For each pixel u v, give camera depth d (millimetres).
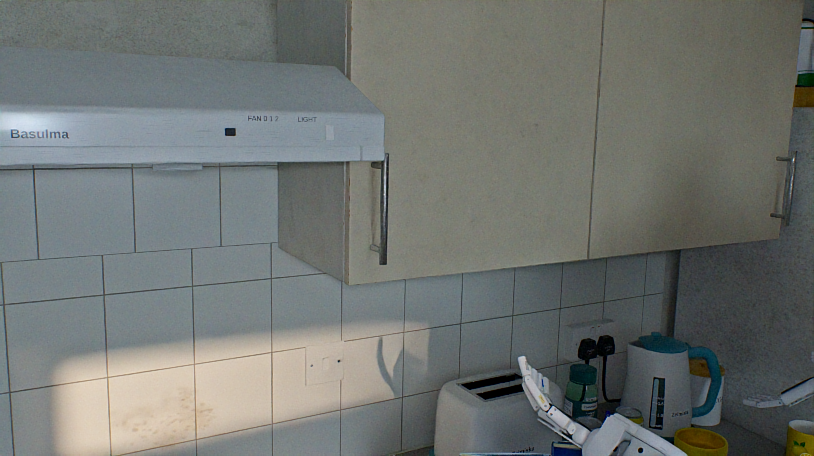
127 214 1191
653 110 1331
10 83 731
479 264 1177
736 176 1485
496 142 1158
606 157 1288
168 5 1181
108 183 1169
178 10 1190
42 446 1177
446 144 1110
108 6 1136
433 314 1538
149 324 1236
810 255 1565
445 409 1421
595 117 1260
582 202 1274
